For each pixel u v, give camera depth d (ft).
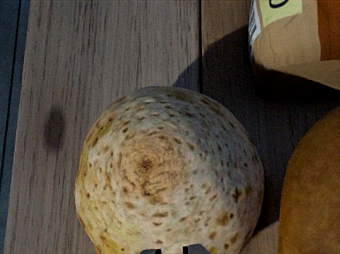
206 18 1.470
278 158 1.321
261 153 1.331
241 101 1.381
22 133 1.441
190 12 1.482
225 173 1.028
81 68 1.477
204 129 1.044
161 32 1.476
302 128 1.335
